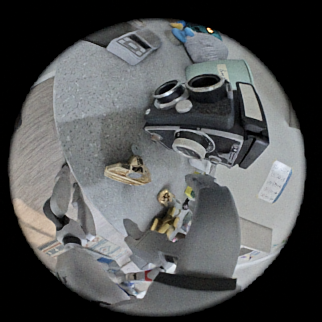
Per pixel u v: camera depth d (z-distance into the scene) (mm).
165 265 226
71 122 56
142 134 129
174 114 73
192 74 132
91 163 88
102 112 77
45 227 320
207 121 59
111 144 100
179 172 253
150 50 55
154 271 206
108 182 111
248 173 381
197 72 120
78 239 183
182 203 378
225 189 60
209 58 98
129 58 54
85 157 80
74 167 72
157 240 60
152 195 193
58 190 211
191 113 61
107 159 102
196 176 127
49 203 146
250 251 214
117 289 70
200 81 54
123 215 147
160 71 101
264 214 289
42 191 371
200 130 70
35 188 291
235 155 64
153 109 95
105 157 99
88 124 71
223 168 518
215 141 70
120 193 130
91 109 67
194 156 100
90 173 89
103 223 1069
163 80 115
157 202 217
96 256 895
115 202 127
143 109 114
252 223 374
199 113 57
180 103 67
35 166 290
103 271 125
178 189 287
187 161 273
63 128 51
